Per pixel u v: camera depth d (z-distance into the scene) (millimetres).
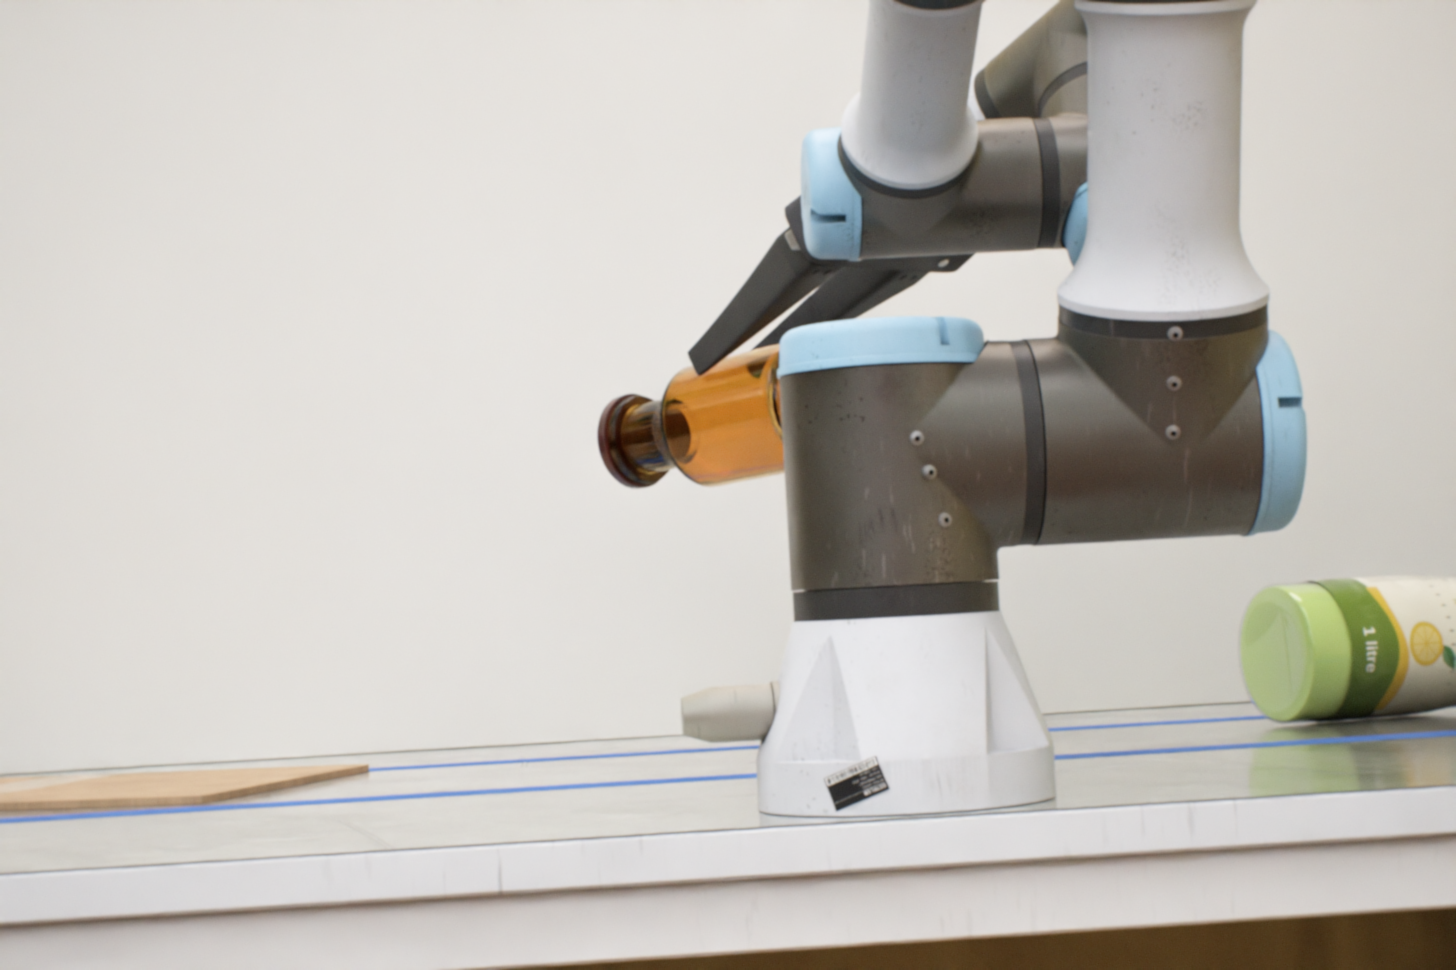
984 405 1141
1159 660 1863
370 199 1834
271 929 1088
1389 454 1880
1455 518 1882
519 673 1829
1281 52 1885
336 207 1832
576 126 1846
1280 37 1885
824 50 1861
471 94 1841
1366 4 1891
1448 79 1893
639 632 1837
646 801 1263
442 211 1837
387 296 1832
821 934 1104
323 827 1213
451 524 1830
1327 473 1877
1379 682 1565
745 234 1852
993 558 1161
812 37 1860
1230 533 1179
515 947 1095
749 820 1128
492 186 1840
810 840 1095
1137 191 1129
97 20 1824
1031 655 1856
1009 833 1102
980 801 1117
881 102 1213
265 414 1823
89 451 1813
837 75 1861
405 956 1091
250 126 1829
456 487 1831
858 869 1097
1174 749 1422
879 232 1273
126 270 1819
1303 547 1873
